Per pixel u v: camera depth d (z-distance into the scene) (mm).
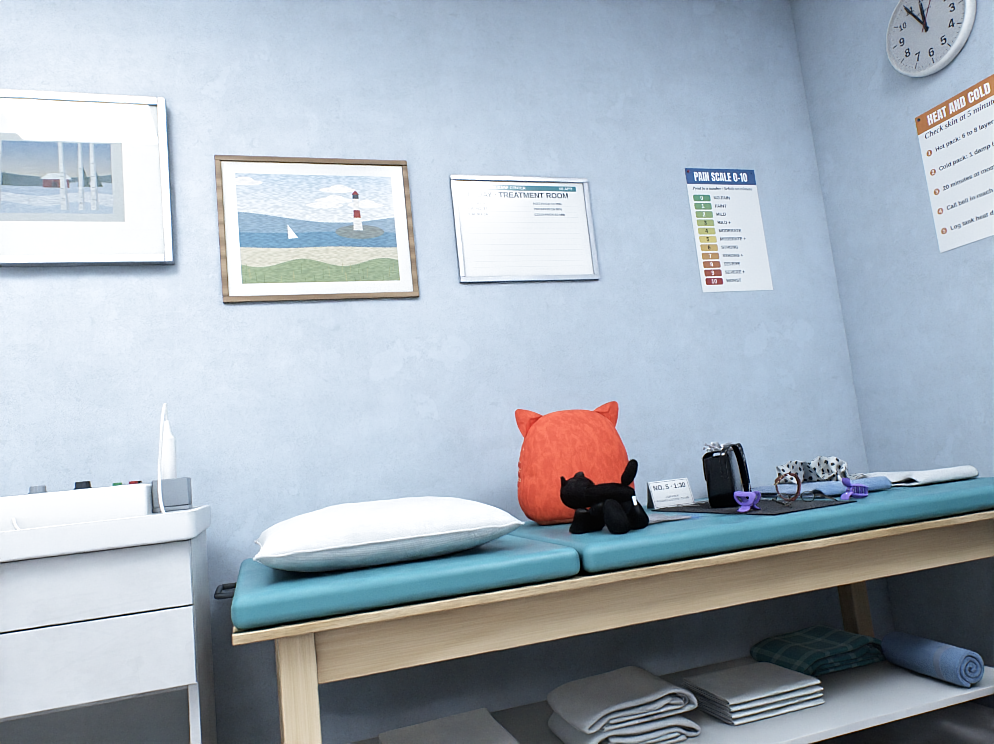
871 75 2382
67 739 1606
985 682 1723
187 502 1578
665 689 1576
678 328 2346
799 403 2445
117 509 1482
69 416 1783
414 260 2099
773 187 2551
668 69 2491
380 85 2163
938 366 2212
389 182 2119
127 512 1486
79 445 1780
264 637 1180
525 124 2291
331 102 2109
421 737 1567
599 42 2422
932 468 2252
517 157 2264
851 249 2502
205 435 1870
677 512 1835
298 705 1207
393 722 1902
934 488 1766
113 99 1894
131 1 1980
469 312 2139
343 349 2010
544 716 1801
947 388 2188
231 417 1896
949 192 2142
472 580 1296
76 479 1767
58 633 1272
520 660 2028
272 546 1287
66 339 1807
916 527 1612
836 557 1593
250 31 2068
